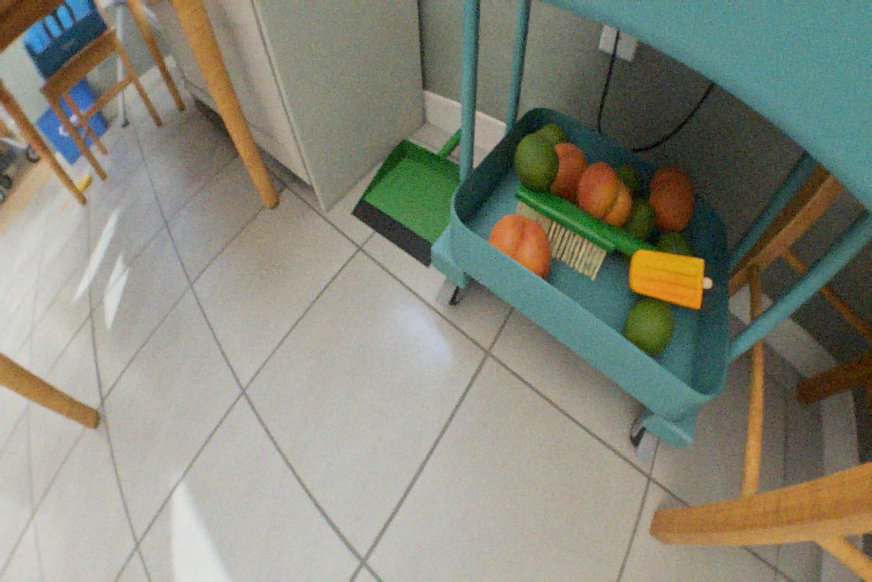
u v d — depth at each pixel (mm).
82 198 741
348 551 340
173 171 786
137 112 1181
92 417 357
